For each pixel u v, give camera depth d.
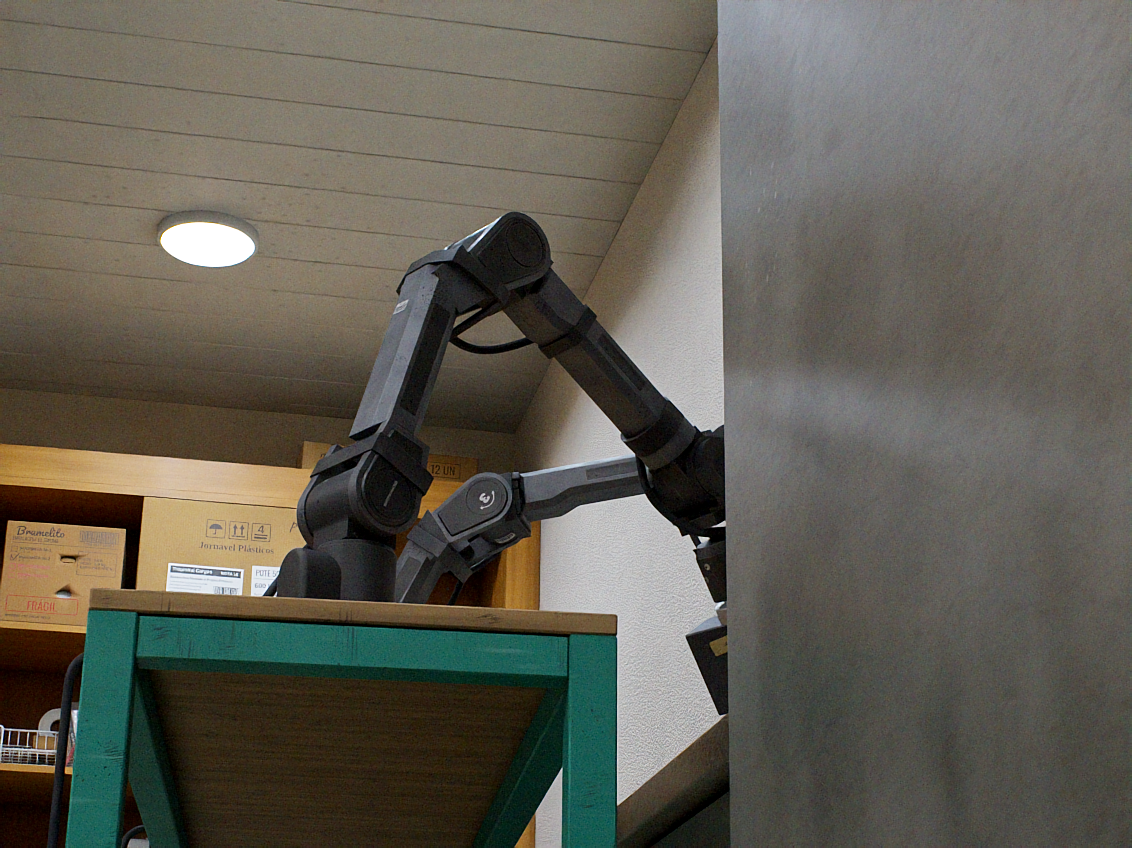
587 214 5.138
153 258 5.417
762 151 1.231
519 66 4.499
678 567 4.314
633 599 4.699
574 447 5.541
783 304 1.161
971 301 0.884
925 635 0.904
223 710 1.645
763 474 1.172
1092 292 0.766
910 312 0.957
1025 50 0.849
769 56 1.233
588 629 1.421
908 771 0.910
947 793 0.864
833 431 1.054
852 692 0.992
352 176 4.978
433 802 1.973
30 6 4.316
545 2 4.265
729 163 1.305
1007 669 0.814
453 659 1.405
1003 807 0.807
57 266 5.473
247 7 4.303
